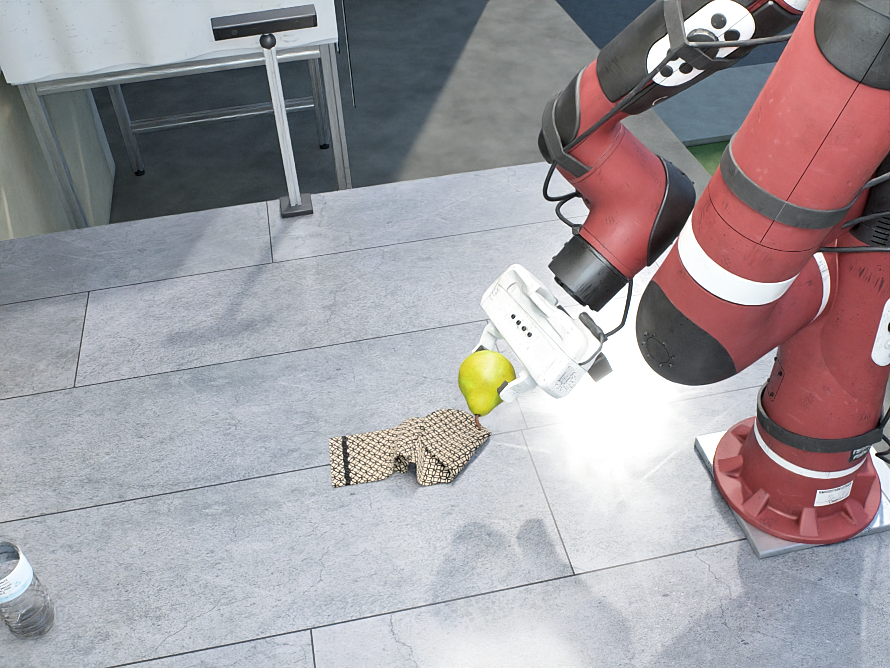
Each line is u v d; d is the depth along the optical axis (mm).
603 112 863
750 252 699
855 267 858
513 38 4263
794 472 1025
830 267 875
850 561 1038
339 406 1263
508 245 1541
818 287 868
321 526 1107
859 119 591
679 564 1045
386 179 3328
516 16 4468
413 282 1472
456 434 1209
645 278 1457
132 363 1348
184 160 3498
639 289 1436
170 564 1072
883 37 547
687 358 823
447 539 1085
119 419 1259
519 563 1056
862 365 918
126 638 998
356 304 1434
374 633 993
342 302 1440
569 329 953
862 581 1017
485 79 3936
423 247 1545
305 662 969
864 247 786
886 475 1135
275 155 3497
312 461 1188
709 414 1224
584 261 964
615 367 1302
